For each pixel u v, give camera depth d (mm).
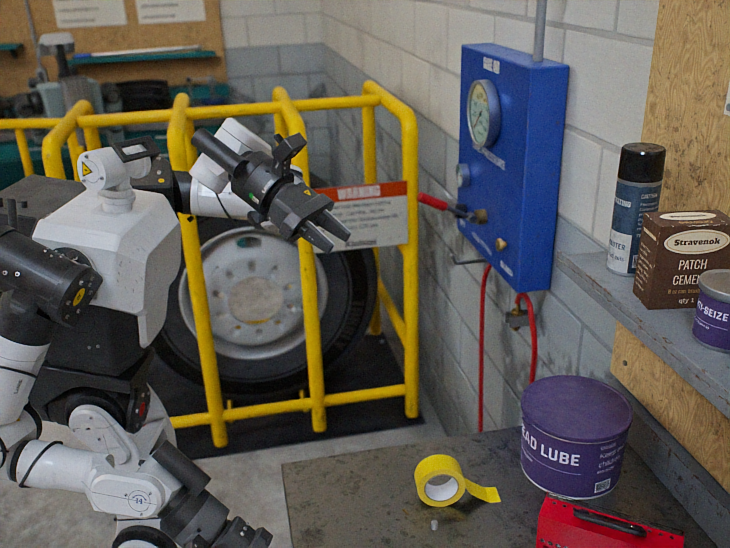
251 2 4788
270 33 4893
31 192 1246
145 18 4676
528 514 1198
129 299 1174
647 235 1006
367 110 3057
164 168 1409
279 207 1128
